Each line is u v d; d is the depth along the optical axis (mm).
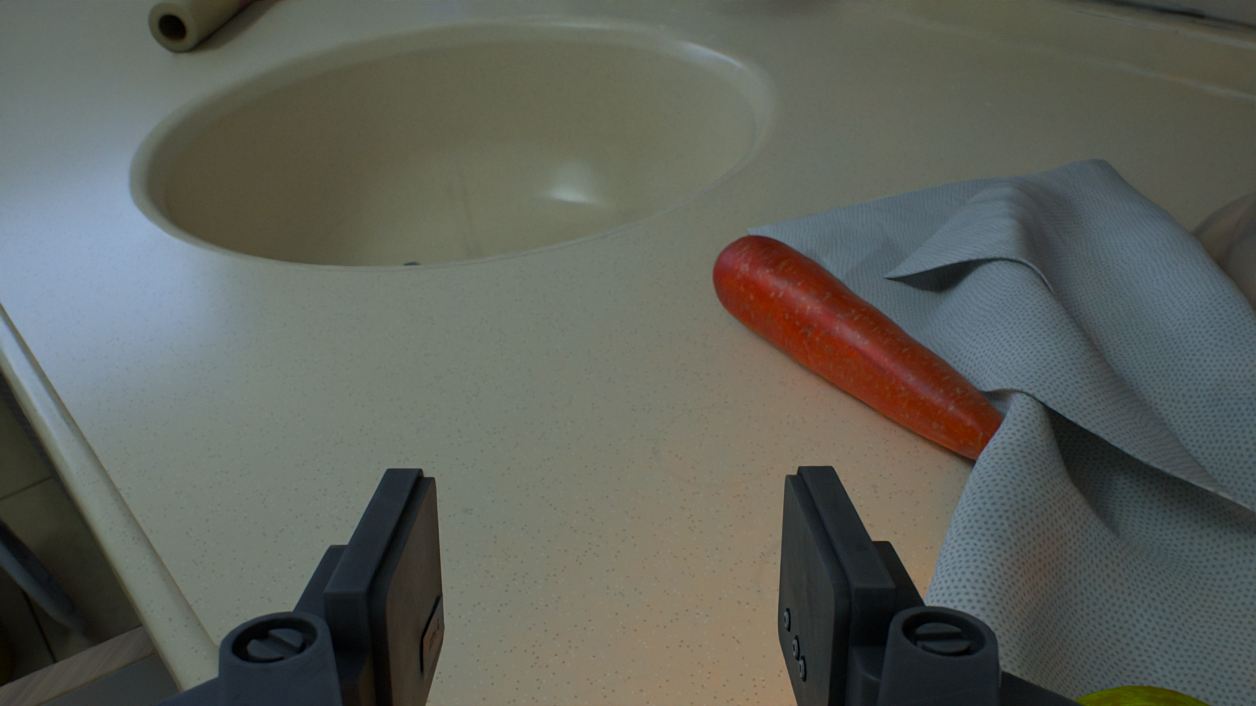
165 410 437
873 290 479
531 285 504
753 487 375
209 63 825
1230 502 323
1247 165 564
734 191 576
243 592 347
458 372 447
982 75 700
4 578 1594
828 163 599
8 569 1307
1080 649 294
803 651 145
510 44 879
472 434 410
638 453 394
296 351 468
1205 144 589
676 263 513
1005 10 740
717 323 466
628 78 858
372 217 885
